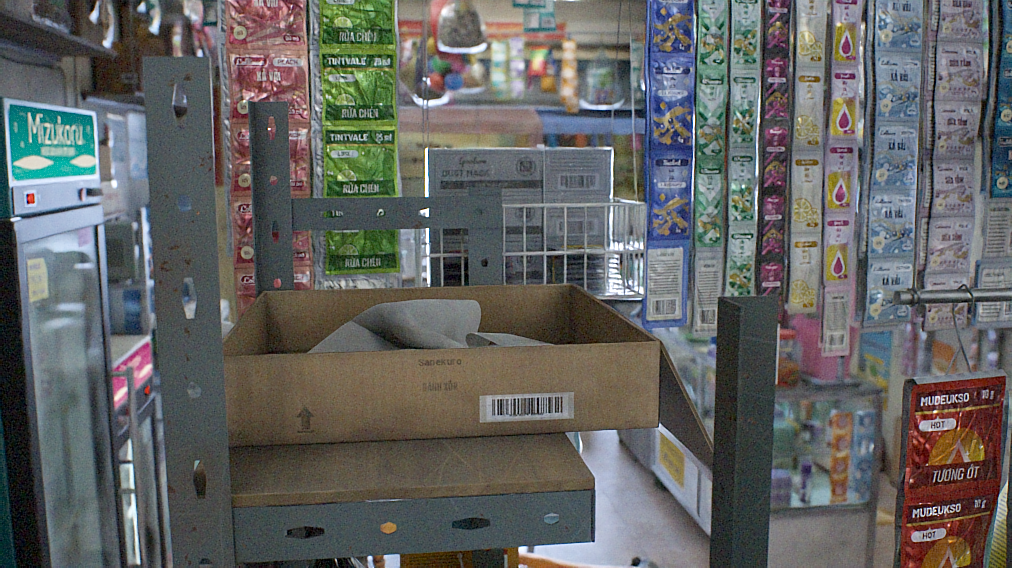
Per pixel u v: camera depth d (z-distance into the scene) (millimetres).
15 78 3359
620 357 730
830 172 1257
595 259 1206
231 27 1116
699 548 4324
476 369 715
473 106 7121
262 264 1068
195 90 560
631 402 736
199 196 569
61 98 3866
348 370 702
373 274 1199
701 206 1237
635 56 6758
